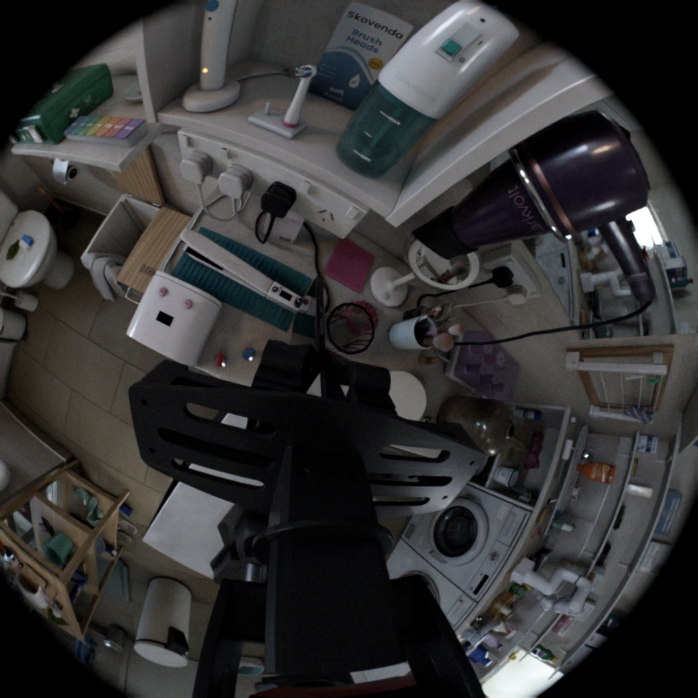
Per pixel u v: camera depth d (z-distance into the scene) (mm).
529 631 557
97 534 545
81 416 880
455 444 88
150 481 1018
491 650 642
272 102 174
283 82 177
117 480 942
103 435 931
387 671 730
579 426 956
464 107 149
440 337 414
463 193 319
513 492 1280
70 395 855
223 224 446
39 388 755
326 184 238
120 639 570
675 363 192
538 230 141
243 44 122
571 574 488
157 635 498
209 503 470
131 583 861
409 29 73
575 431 928
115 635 570
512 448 1249
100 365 939
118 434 967
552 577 557
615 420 678
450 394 643
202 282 433
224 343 453
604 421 768
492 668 497
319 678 96
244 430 79
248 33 105
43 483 501
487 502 1112
